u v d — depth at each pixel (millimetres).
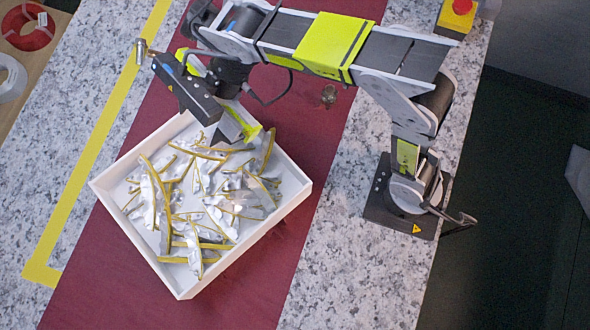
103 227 855
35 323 808
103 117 917
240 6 594
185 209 832
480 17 981
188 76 623
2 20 1345
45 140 904
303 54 504
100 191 792
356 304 819
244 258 840
